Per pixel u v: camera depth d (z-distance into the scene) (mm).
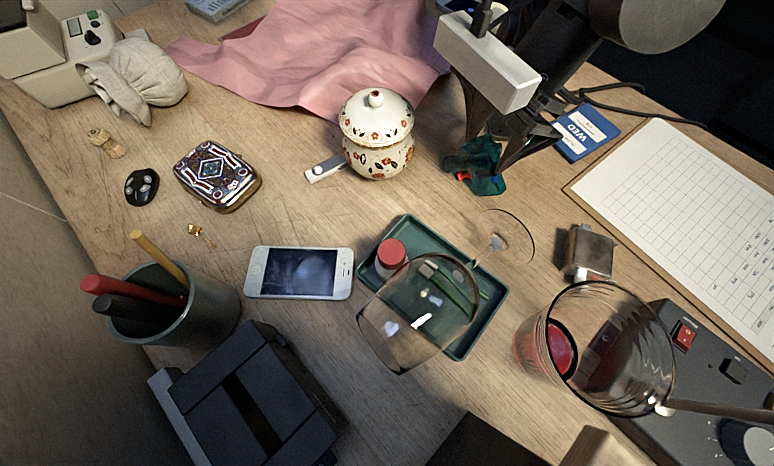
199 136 450
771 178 435
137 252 376
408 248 379
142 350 341
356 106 339
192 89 488
